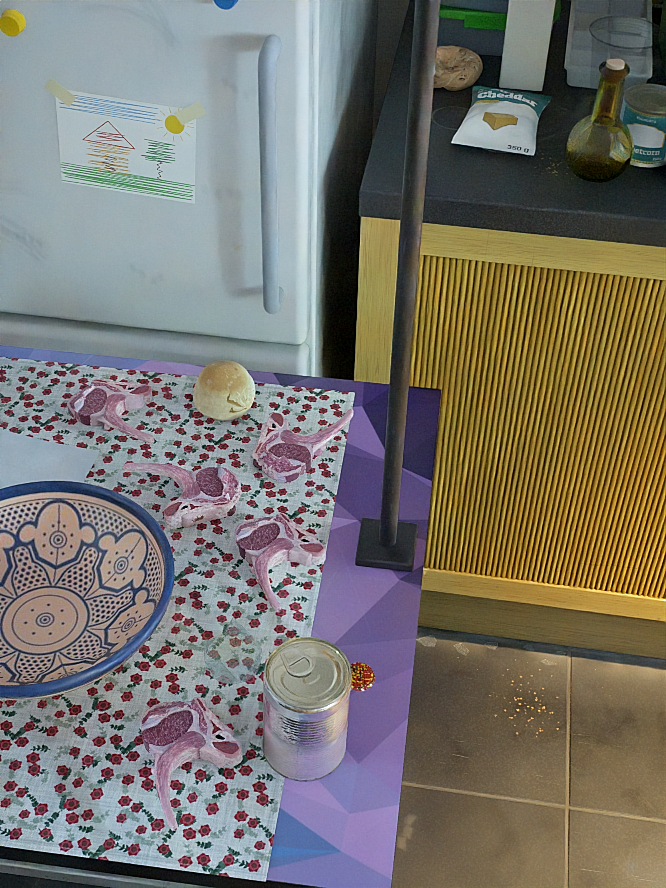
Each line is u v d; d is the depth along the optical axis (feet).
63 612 3.753
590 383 5.294
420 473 4.390
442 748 6.336
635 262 4.821
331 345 5.928
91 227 4.771
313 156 4.636
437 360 5.328
